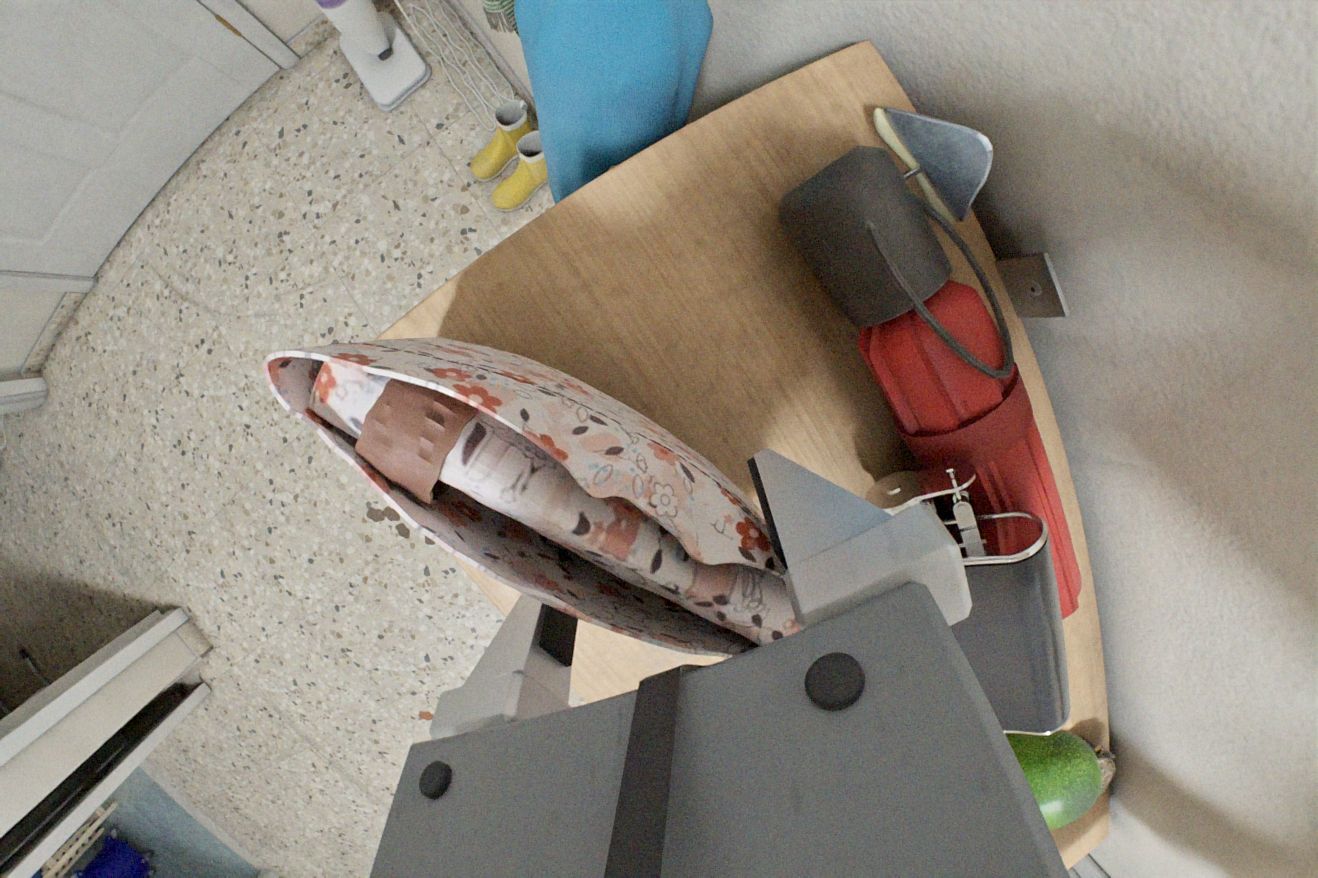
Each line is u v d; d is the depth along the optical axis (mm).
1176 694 192
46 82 443
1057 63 109
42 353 925
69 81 483
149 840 1348
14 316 746
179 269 991
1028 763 191
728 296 177
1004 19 115
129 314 988
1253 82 58
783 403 187
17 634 1092
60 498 1041
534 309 171
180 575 1142
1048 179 145
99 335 981
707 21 185
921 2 138
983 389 141
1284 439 93
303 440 1120
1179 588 171
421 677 1274
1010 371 139
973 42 133
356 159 1009
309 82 948
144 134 745
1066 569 164
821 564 66
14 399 850
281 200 1002
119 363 1007
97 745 669
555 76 193
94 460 1042
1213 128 75
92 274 928
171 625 1087
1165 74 79
